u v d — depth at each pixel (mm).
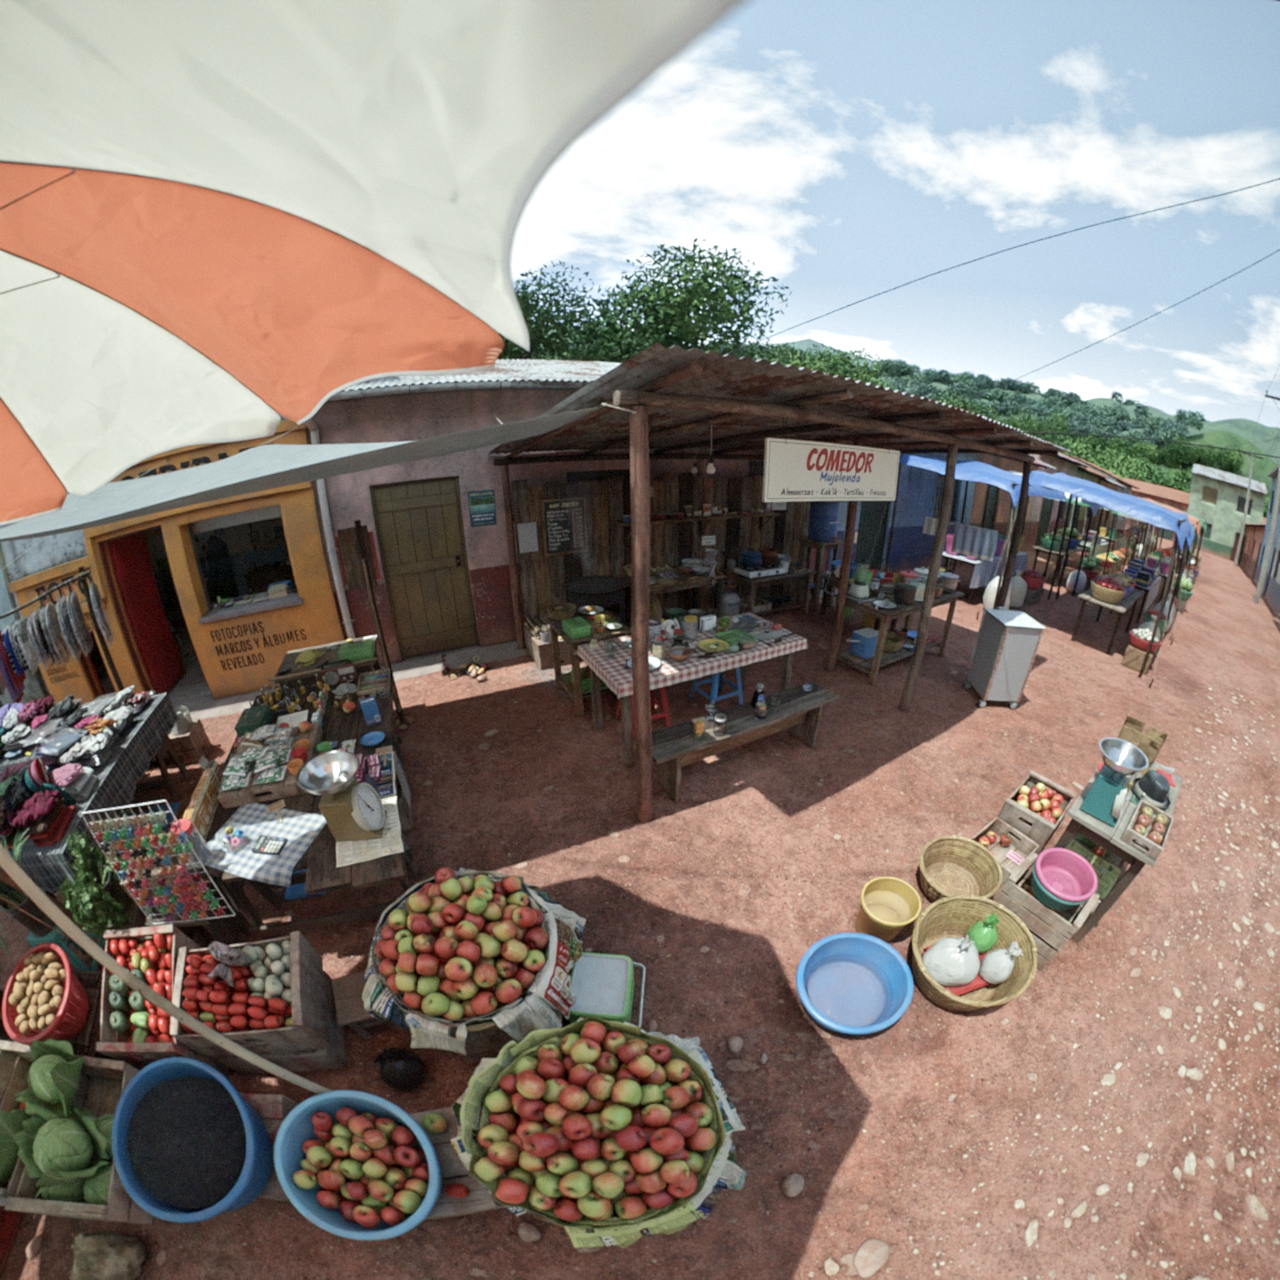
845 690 4174
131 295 437
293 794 1825
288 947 1291
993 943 1520
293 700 2654
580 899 2160
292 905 1885
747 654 3259
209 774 1680
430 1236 541
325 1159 588
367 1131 724
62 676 2738
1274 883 1092
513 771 3144
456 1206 621
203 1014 889
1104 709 3512
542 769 3175
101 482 879
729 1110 886
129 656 3195
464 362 750
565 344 10093
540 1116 791
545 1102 855
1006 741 3240
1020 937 1495
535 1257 538
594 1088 855
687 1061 1016
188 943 1185
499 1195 548
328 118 156
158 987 868
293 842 1559
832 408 2539
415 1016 1080
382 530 4289
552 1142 686
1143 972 1165
